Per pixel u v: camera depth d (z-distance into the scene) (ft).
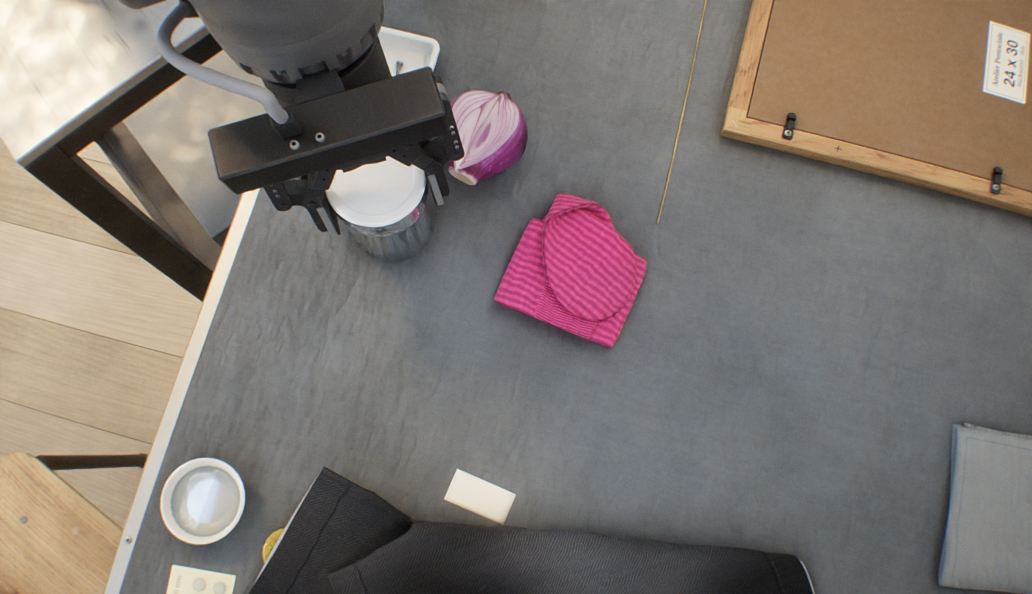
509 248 2.384
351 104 1.518
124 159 4.856
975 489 2.198
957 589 2.159
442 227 2.399
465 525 2.135
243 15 1.435
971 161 2.408
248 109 4.573
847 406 2.278
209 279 4.114
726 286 2.359
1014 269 2.376
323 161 1.547
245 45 1.506
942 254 2.386
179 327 5.349
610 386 2.288
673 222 2.406
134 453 5.150
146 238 3.476
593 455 2.241
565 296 2.285
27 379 5.259
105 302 5.387
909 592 2.158
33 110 2.668
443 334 2.321
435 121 1.527
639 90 2.508
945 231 2.403
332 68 1.583
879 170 2.410
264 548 2.131
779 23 2.515
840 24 2.516
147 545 2.178
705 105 2.497
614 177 2.439
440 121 1.533
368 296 2.347
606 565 2.103
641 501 2.213
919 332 2.329
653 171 2.445
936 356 2.313
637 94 2.505
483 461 2.236
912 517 2.205
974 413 2.274
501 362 2.303
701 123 2.483
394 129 1.511
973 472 2.210
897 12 2.528
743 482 2.226
